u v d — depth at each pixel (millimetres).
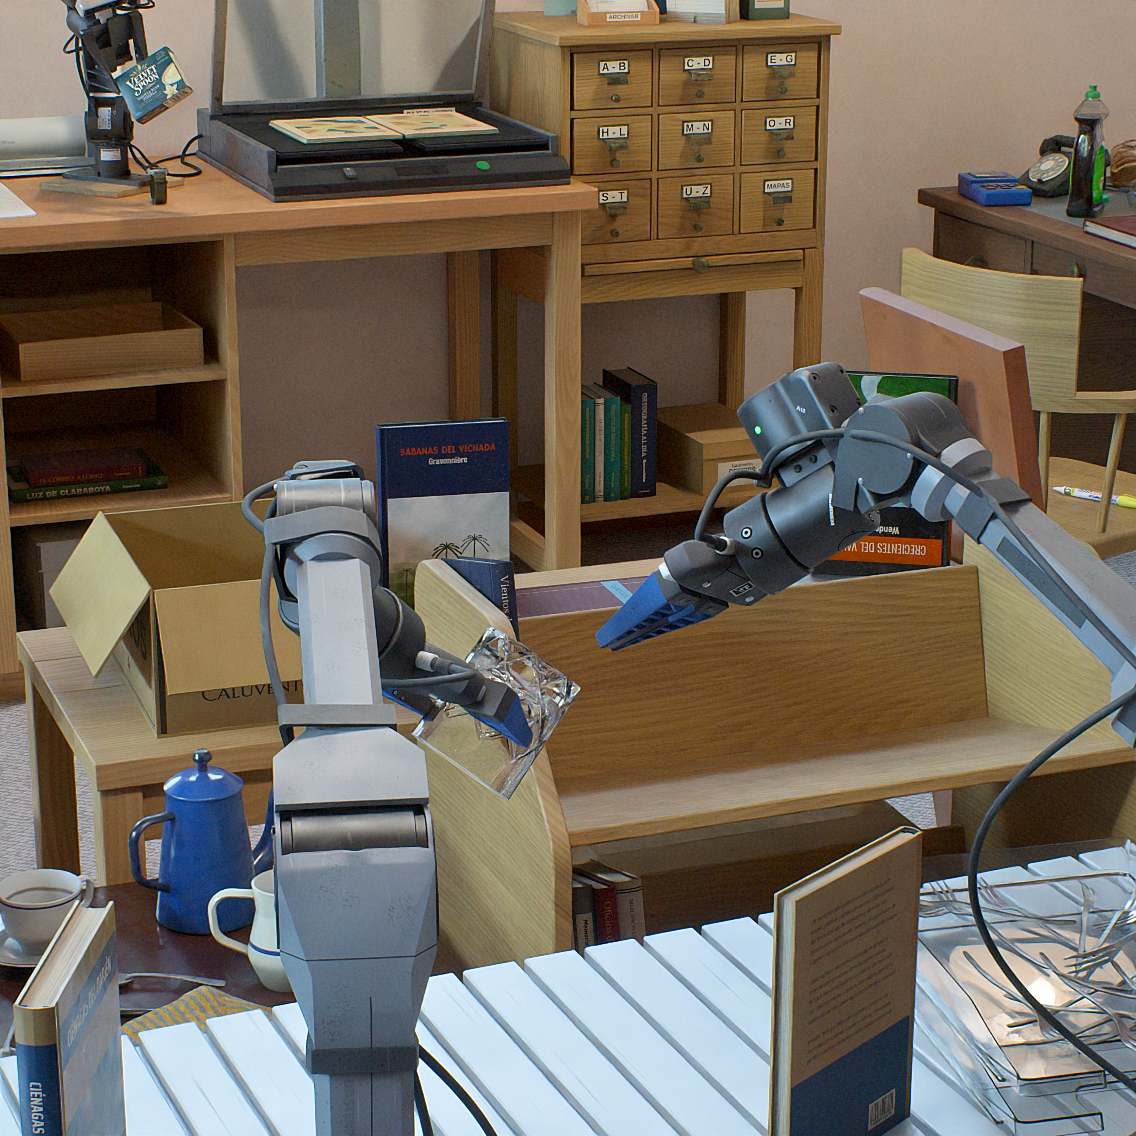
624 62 5250
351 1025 1339
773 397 1692
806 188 5473
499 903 2579
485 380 5806
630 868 3143
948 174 6078
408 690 1719
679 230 5396
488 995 2160
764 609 2846
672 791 2625
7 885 2553
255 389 5621
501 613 2530
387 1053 1342
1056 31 6076
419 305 5702
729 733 2837
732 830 3251
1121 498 4503
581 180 5291
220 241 4845
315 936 1345
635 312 5890
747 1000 2152
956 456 1607
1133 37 6153
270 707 2800
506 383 5761
